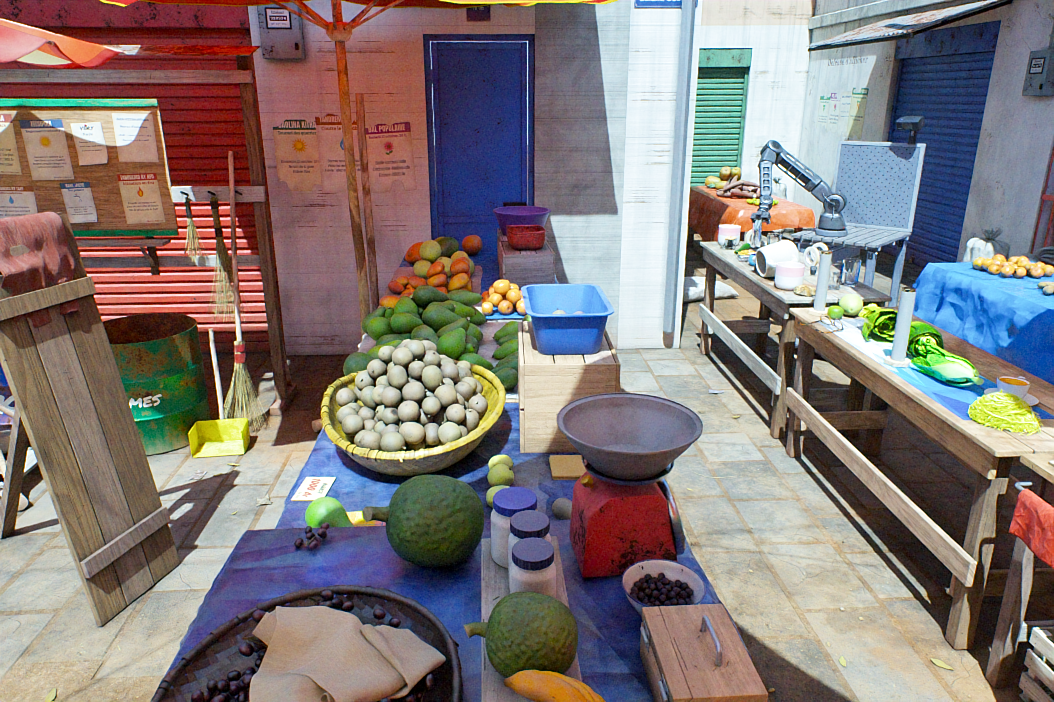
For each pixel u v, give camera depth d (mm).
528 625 1007
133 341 4143
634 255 5195
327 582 1397
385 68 4738
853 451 3080
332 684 1022
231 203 3973
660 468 1325
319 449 2187
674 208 5025
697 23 4751
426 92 4823
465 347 2780
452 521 1373
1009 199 6463
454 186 5045
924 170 7853
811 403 4001
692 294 6539
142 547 2784
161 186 3979
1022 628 2274
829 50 9716
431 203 5043
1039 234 6213
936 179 7648
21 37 2989
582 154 4965
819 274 3489
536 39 4731
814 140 10190
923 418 2584
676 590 1301
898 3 7987
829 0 9697
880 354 3001
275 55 4590
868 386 2948
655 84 4852
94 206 3993
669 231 5091
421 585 1387
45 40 3009
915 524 2646
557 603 1042
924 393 2612
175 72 3798
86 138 3885
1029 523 2054
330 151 4874
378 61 4723
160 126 3887
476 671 1181
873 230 5193
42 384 2458
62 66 3588
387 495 1936
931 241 7750
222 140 4906
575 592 1366
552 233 5118
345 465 2092
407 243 5088
